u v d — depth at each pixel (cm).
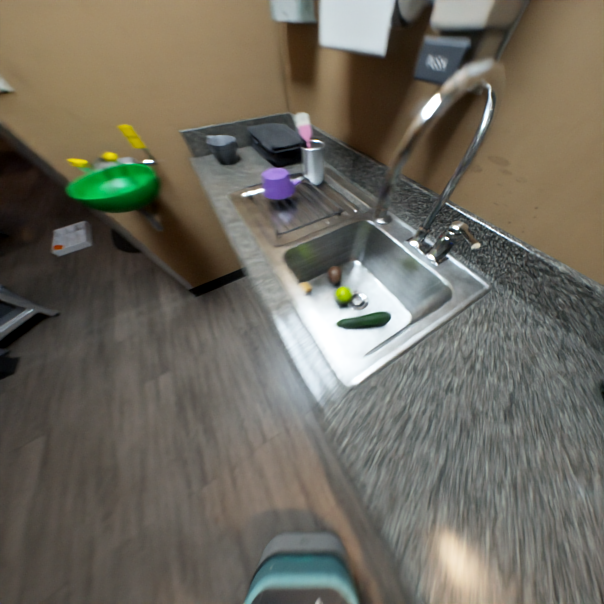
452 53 29.6
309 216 62.1
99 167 71.2
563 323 39.1
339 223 59.0
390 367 35.2
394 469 27.3
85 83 60.1
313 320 40.3
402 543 23.4
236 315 143.1
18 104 57.1
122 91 64.7
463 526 24.3
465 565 22.5
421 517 24.7
